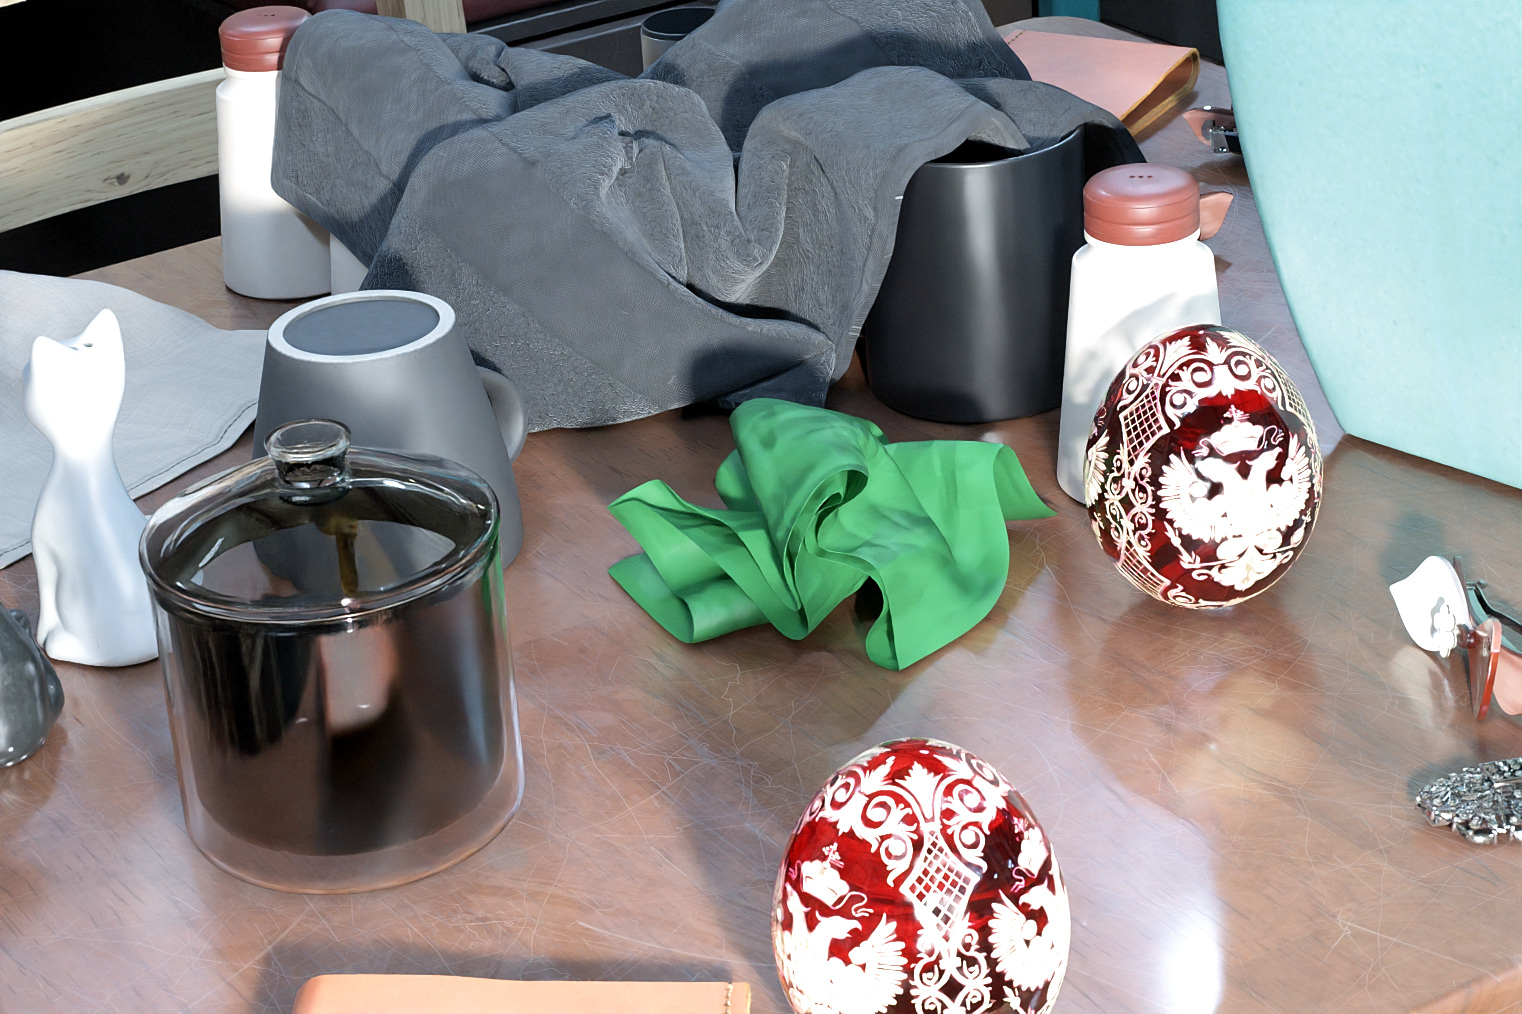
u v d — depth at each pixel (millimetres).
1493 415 1154
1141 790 1011
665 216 1263
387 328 1152
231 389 1304
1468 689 1052
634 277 1235
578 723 1069
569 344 1249
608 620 1131
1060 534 1165
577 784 1036
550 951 954
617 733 1062
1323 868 966
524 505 1214
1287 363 1281
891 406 1264
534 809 1024
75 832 1030
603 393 1256
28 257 3616
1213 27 3919
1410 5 1090
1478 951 923
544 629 1128
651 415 1277
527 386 1258
